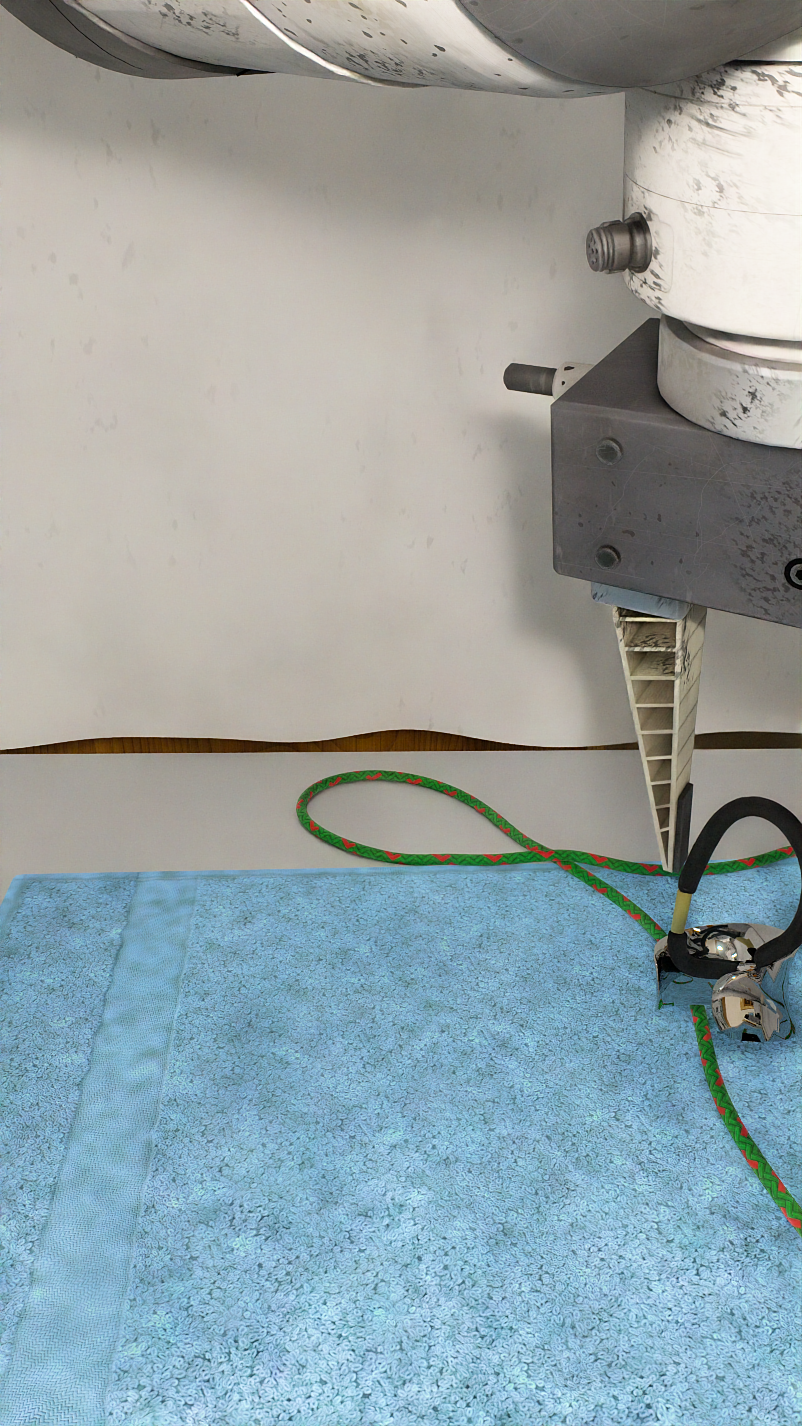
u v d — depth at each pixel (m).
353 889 0.502
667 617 0.301
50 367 0.573
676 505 0.261
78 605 0.621
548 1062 0.400
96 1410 0.280
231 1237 0.328
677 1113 0.378
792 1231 0.334
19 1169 0.351
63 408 0.581
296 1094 0.383
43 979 0.438
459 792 0.586
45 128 0.532
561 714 0.644
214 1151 0.359
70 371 0.575
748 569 0.261
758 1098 0.385
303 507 0.601
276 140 0.532
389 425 0.603
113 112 0.527
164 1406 0.281
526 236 0.553
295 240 0.551
